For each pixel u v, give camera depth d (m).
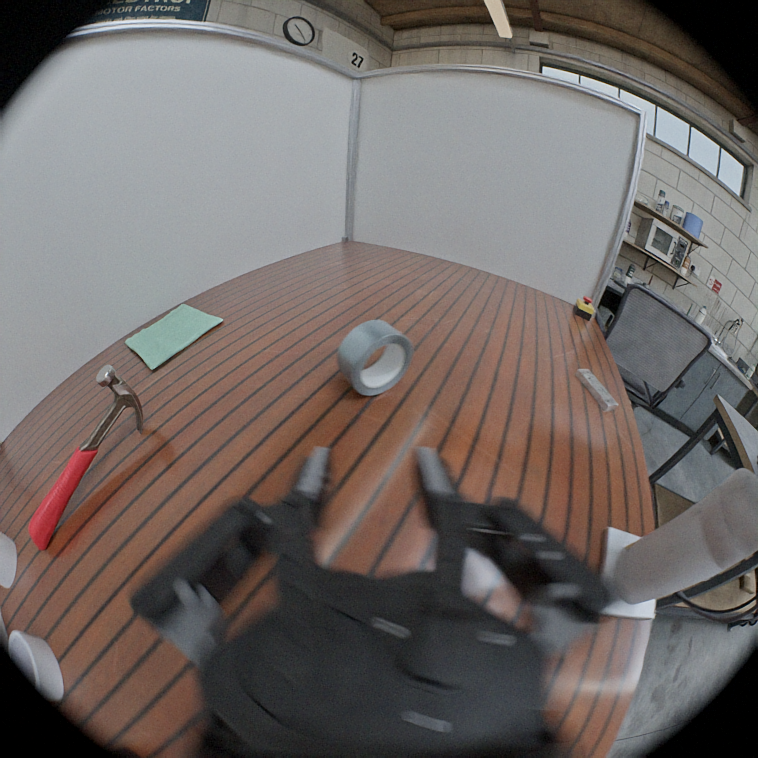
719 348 1.049
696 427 1.208
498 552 0.077
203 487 0.265
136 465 0.262
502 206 0.841
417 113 0.729
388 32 1.019
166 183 0.427
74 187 0.194
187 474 0.274
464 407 0.409
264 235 0.844
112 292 0.434
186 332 0.521
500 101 0.548
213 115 0.400
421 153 0.852
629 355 0.878
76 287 0.324
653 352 0.767
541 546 0.058
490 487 0.301
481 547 0.079
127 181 0.321
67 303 0.313
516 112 0.552
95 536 0.161
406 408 0.400
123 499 0.217
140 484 0.243
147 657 0.082
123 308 0.484
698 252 0.919
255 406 0.379
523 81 0.438
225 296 0.690
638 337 0.799
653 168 0.843
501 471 0.320
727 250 0.638
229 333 0.532
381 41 1.057
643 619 0.111
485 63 1.037
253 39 0.256
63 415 0.280
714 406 1.007
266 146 0.627
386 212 1.109
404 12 0.714
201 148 0.448
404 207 1.053
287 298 0.678
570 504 0.273
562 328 0.693
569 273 0.844
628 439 0.359
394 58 1.315
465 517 0.075
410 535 0.254
